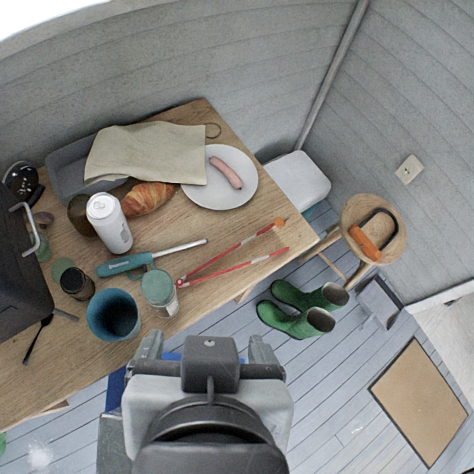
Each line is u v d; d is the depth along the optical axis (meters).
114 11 0.484
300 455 1.147
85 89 0.653
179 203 0.722
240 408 0.136
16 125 0.594
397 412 1.266
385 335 1.442
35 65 0.505
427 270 1.304
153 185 0.689
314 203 1.386
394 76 0.986
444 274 1.218
